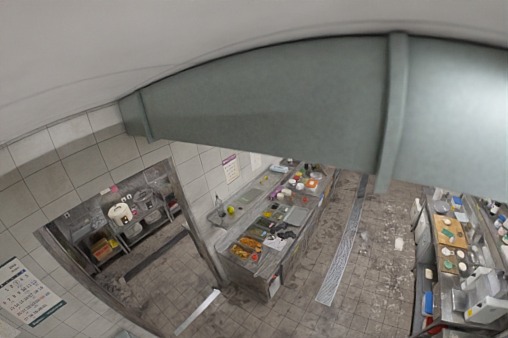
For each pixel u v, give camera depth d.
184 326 1.735
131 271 2.482
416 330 1.121
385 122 0.239
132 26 0.108
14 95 0.104
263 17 0.154
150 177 3.625
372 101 0.241
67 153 0.711
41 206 0.599
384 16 0.128
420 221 2.335
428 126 0.203
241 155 2.062
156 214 3.490
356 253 2.527
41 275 0.560
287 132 0.358
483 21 0.065
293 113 0.332
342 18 0.153
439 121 0.190
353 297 1.898
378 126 0.253
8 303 0.332
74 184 0.767
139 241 3.154
